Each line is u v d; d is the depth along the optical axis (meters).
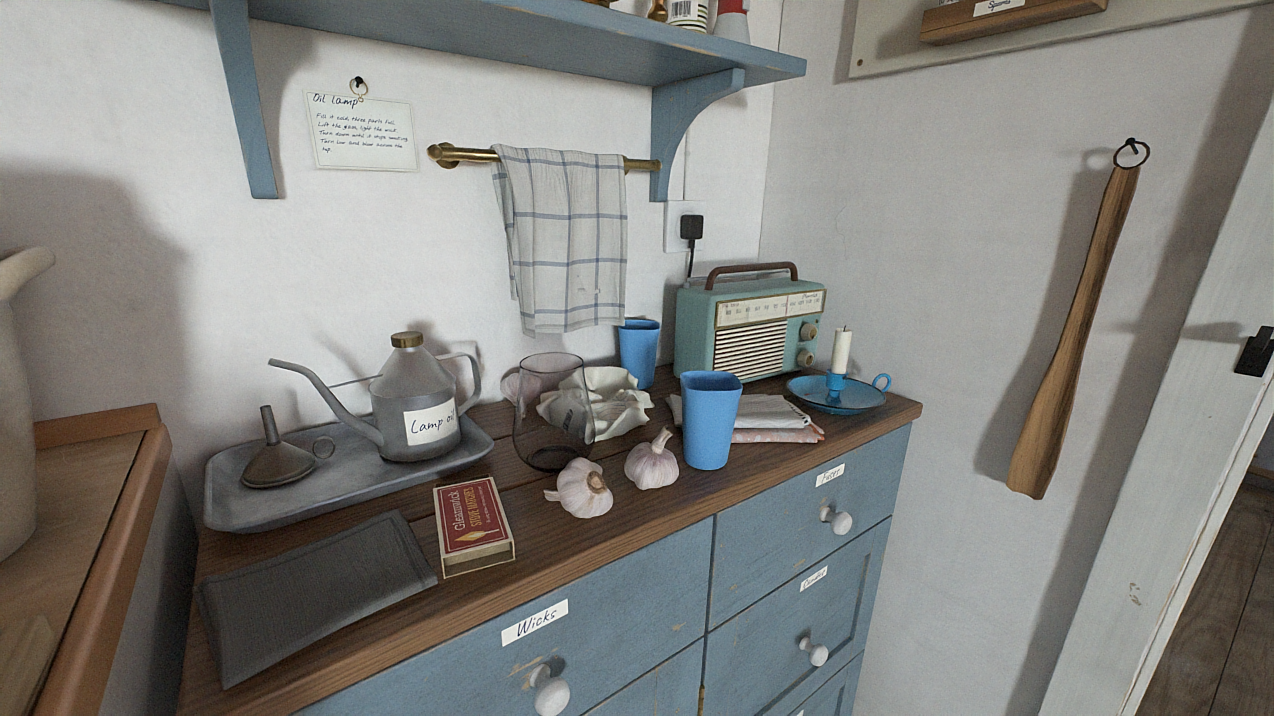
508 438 0.630
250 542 0.439
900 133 0.742
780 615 0.704
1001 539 0.728
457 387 0.705
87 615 0.288
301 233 0.554
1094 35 0.558
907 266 0.766
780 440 0.626
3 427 0.316
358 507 0.489
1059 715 0.690
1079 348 0.608
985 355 0.703
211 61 0.479
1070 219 0.606
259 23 0.490
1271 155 0.470
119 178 0.464
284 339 0.571
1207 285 0.514
